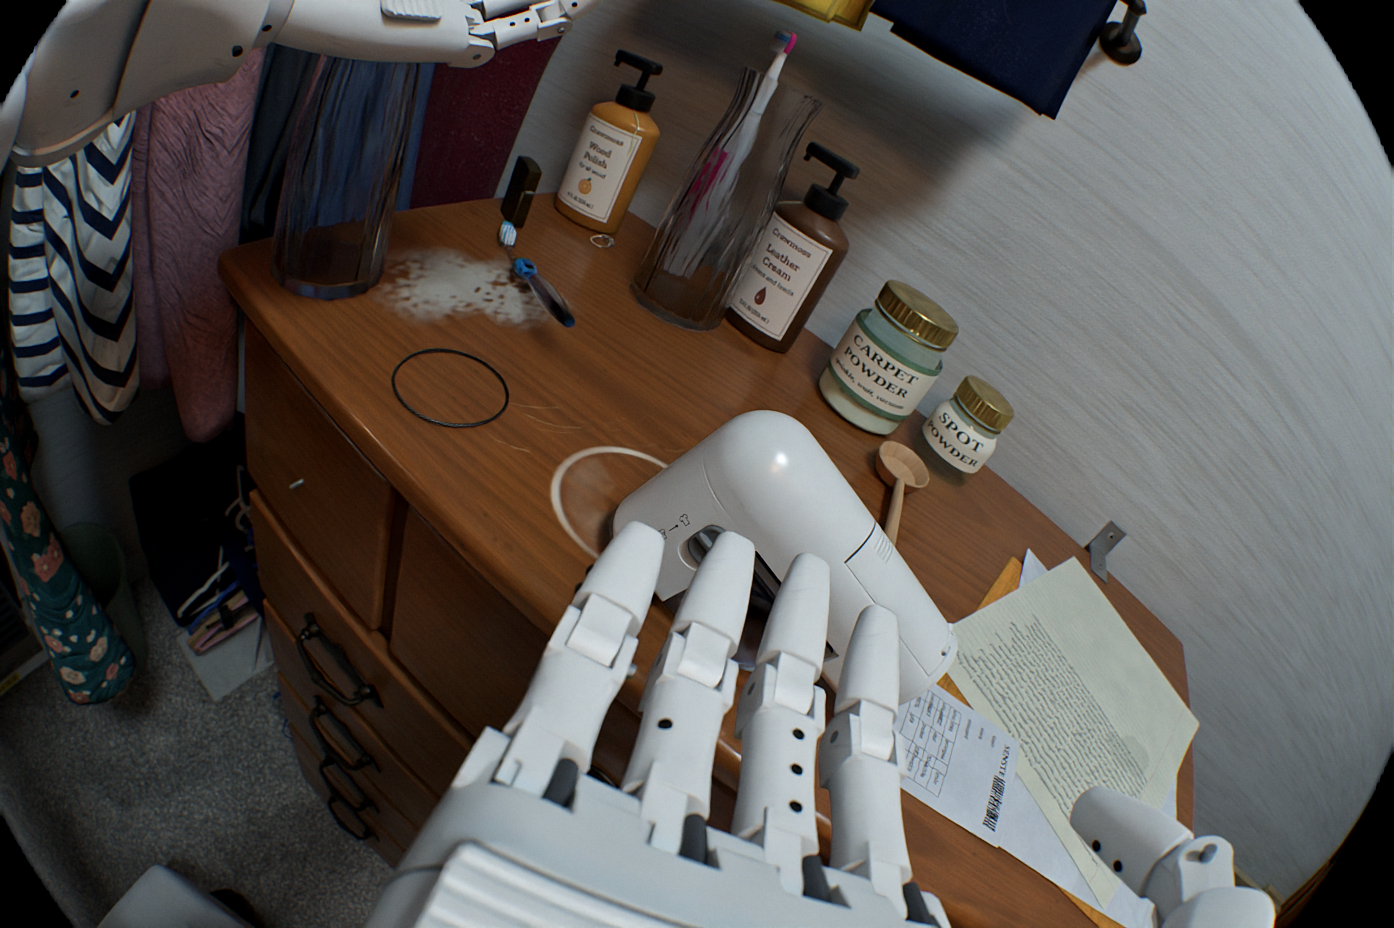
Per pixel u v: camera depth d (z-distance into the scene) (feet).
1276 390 1.315
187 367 1.333
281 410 1.276
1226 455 1.484
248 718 3.219
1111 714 1.209
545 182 2.409
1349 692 1.246
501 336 1.316
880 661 0.447
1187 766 1.187
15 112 0.191
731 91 1.908
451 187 2.173
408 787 1.825
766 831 0.288
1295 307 1.188
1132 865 0.231
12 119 0.193
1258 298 1.268
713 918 0.188
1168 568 1.703
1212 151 1.193
